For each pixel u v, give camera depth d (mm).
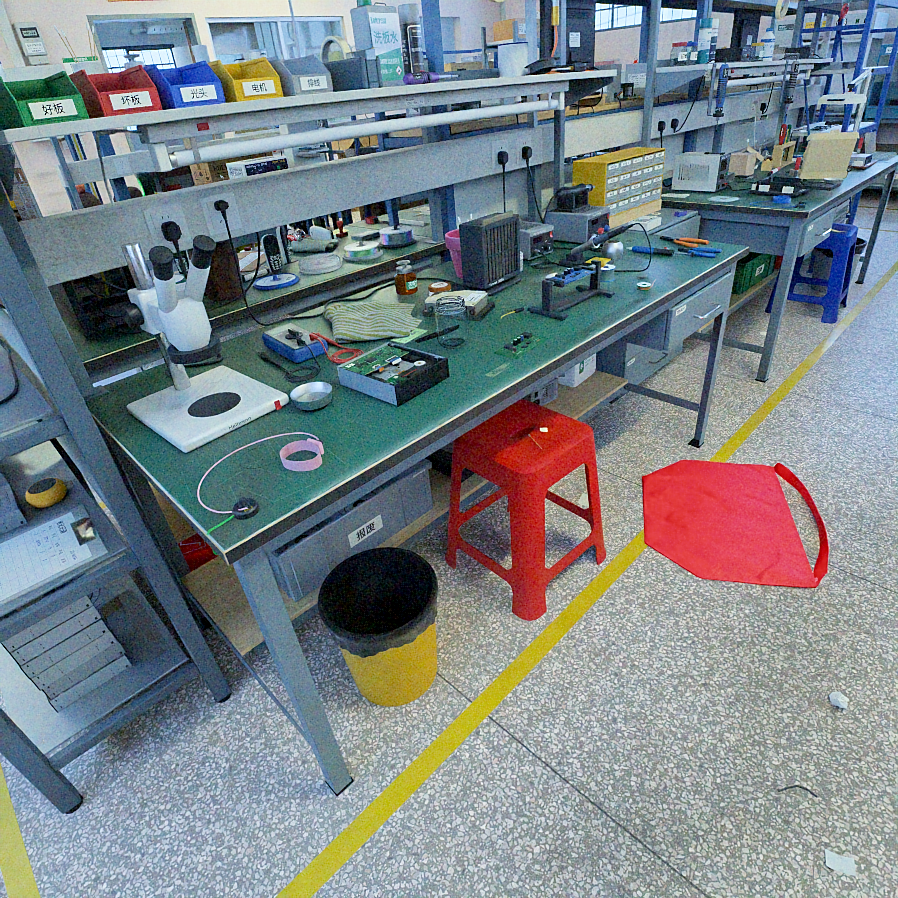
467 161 1783
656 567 1640
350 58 1187
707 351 2831
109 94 907
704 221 2432
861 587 1507
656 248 1726
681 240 1836
